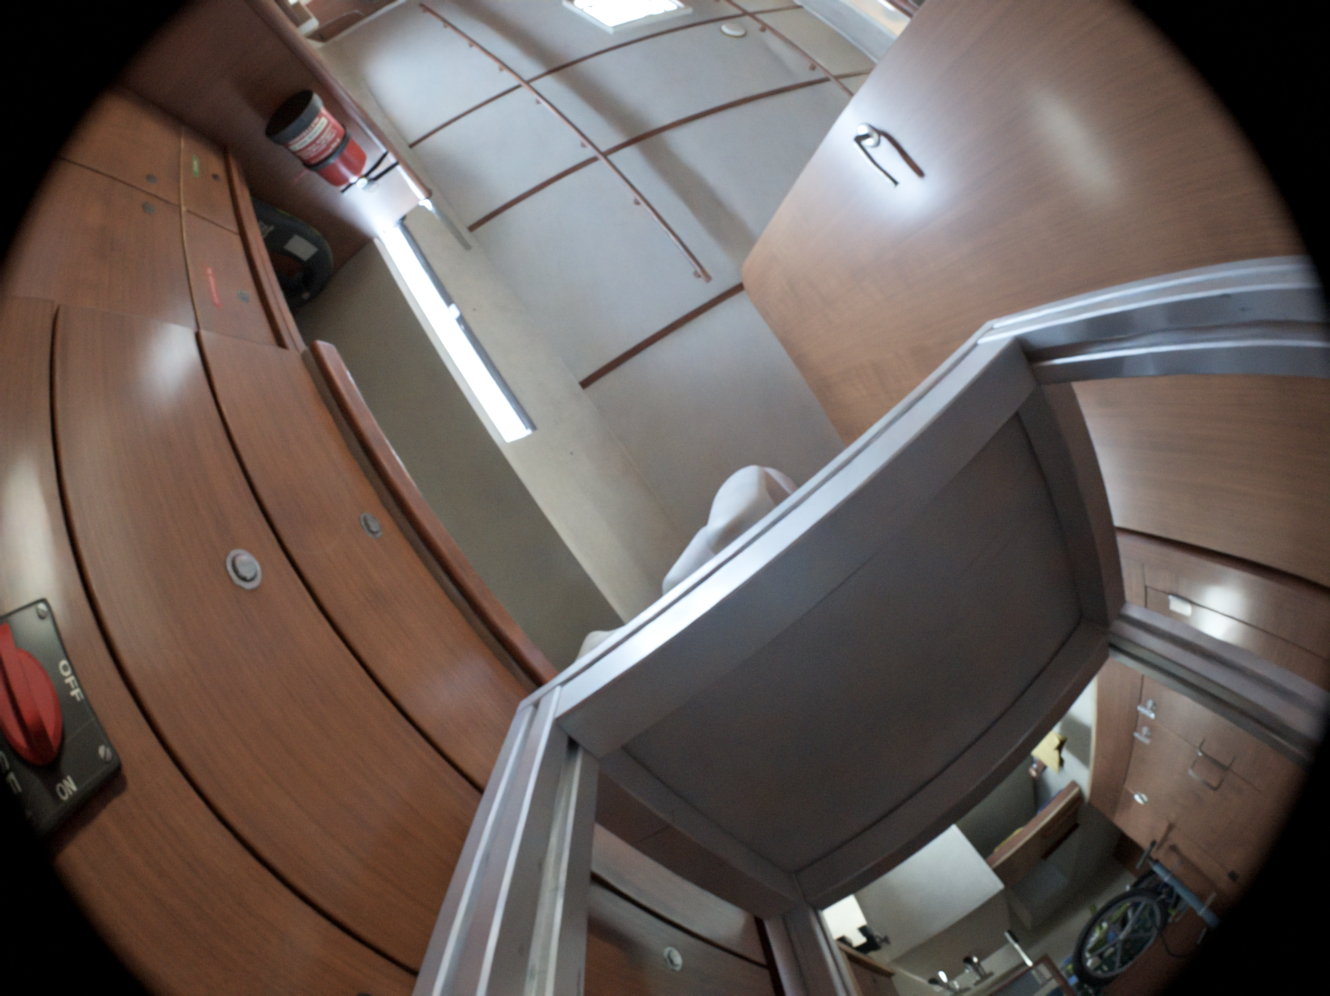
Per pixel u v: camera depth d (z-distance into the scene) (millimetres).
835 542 205
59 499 52
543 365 1450
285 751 132
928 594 254
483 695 316
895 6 901
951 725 275
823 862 281
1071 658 256
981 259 465
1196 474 259
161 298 192
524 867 117
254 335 350
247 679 135
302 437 276
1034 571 260
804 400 1596
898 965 831
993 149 301
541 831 139
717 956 269
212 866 58
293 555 213
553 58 1285
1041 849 945
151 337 129
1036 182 283
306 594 207
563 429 1419
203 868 53
